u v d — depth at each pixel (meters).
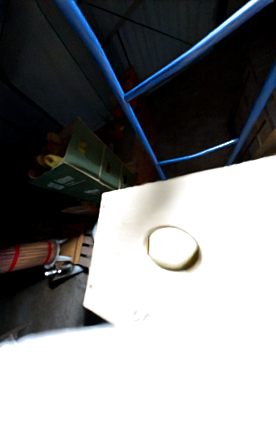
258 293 0.063
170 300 0.085
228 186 0.085
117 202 0.143
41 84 0.775
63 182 0.518
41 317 1.656
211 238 0.082
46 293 1.755
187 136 1.195
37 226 1.947
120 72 1.560
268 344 0.057
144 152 0.955
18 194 3.394
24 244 0.945
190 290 0.080
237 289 0.068
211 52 1.338
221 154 0.969
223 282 0.072
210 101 1.165
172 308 0.083
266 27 1.068
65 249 1.320
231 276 0.071
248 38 1.135
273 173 0.074
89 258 1.114
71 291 1.475
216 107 1.112
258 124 0.586
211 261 0.078
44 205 2.828
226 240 0.077
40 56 0.646
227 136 0.983
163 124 1.428
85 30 0.171
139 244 0.112
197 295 0.077
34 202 3.317
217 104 1.115
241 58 1.115
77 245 1.221
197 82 1.325
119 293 0.108
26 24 0.561
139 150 0.867
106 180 0.555
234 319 0.066
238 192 0.081
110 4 1.092
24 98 1.853
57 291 1.627
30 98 0.859
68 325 1.343
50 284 1.765
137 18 1.159
